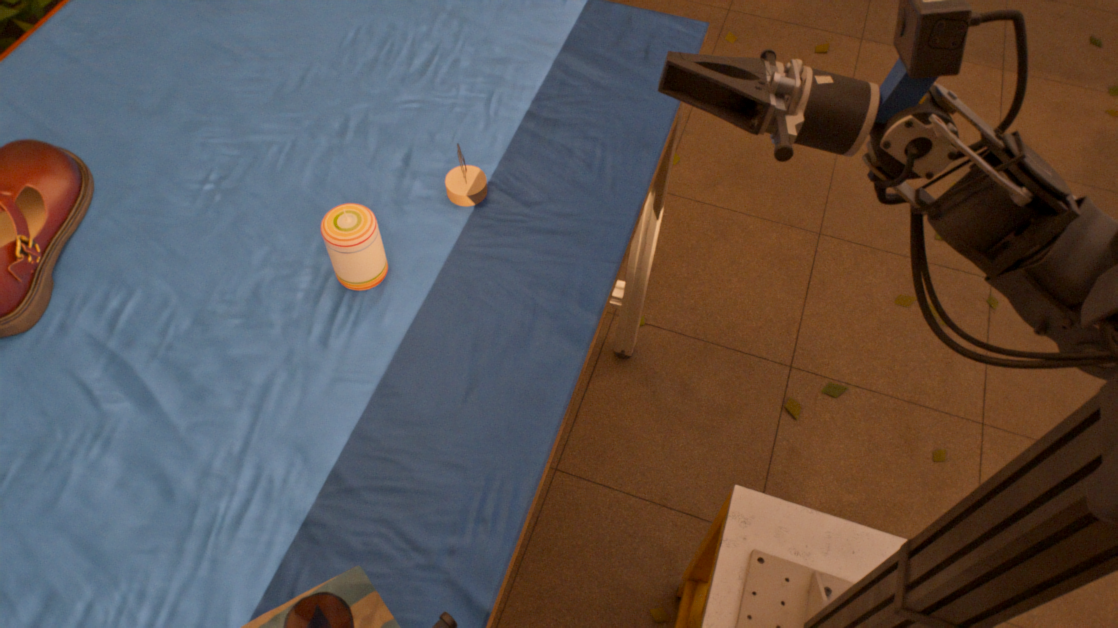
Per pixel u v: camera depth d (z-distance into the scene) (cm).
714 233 188.6
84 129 91.7
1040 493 47.4
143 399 72.2
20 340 75.7
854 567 97.6
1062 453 46.2
